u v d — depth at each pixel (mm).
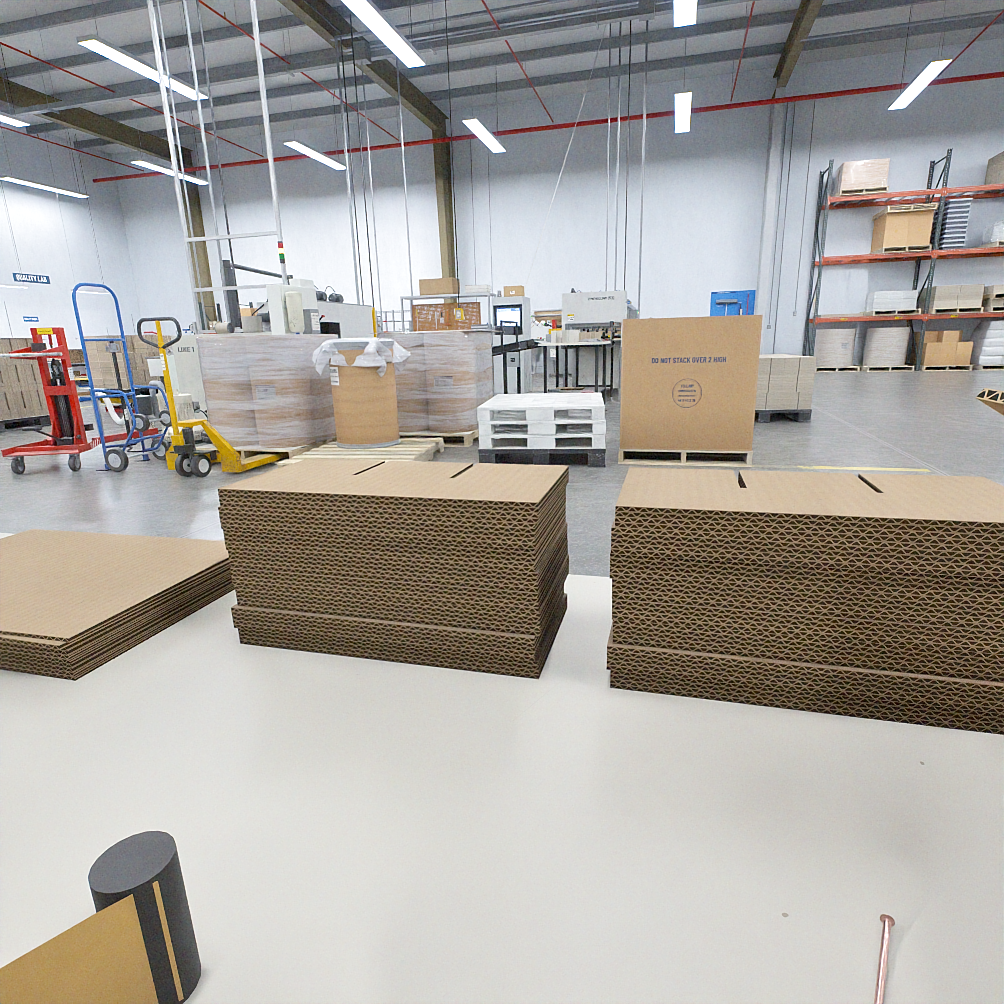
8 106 15920
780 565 337
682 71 15150
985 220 14788
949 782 294
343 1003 202
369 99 16365
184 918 199
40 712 371
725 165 15886
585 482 4344
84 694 389
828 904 233
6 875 256
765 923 226
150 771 316
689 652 362
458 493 388
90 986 179
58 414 5558
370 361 5078
